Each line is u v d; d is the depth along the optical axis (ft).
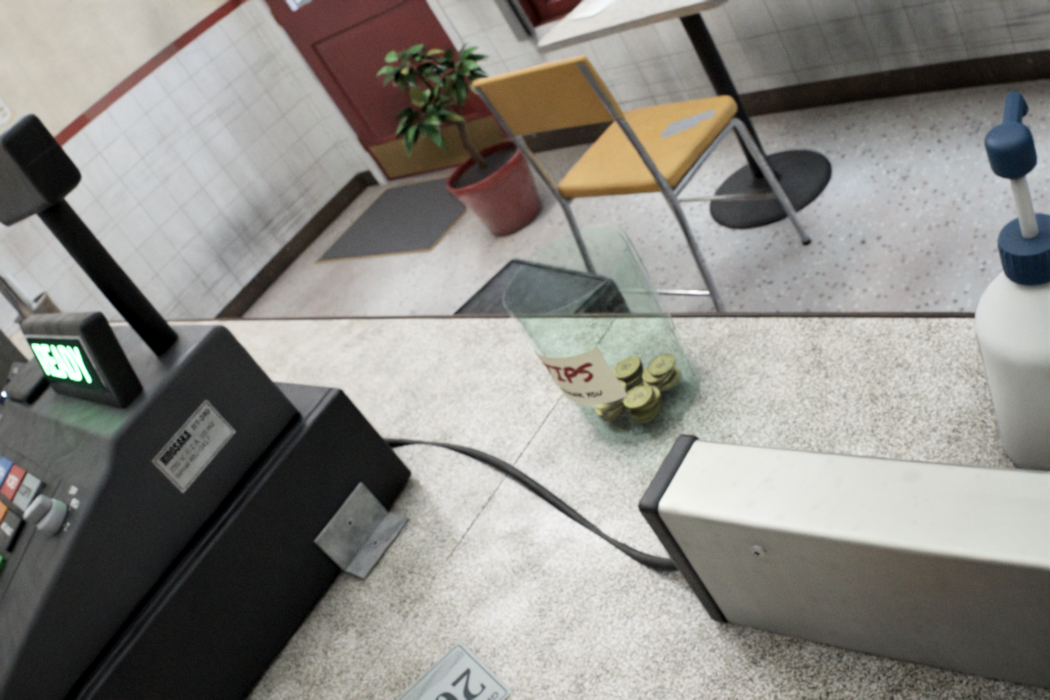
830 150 8.675
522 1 10.797
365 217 14.421
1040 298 1.203
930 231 6.922
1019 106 1.160
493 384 2.526
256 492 2.040
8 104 11.203
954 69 8.154
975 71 8.025
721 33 9.491
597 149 7.483
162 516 1.936
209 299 13.645
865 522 1.124
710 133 6.737
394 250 12.608
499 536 2.025
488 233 11.396
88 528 1.809
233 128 13.815
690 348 2.185
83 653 1.790
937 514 1.068
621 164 7.008
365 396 2.867
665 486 1.373
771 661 1.419
